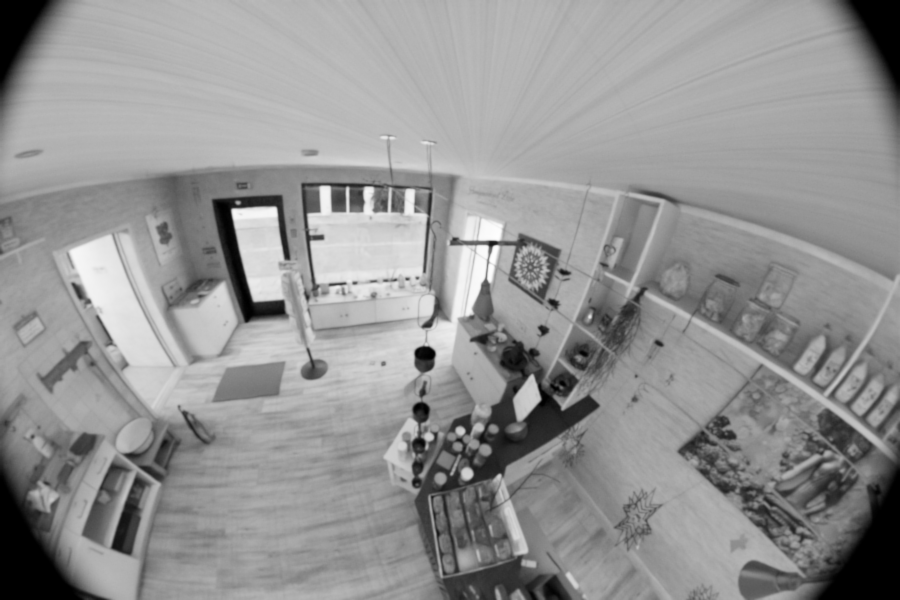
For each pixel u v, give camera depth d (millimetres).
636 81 164
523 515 909
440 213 3762
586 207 1493
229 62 163
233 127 457
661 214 806
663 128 242
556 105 293
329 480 1488
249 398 1988
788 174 153
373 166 2829
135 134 283
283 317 3455
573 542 1138
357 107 408
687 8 59
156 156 618
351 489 1463
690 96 144
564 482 1634
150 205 1523
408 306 3781
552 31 133
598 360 1074
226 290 2713
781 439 390
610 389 1365
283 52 173
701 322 664
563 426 1276
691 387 868
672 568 618
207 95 231
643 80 157
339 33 156
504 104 335
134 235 1327
